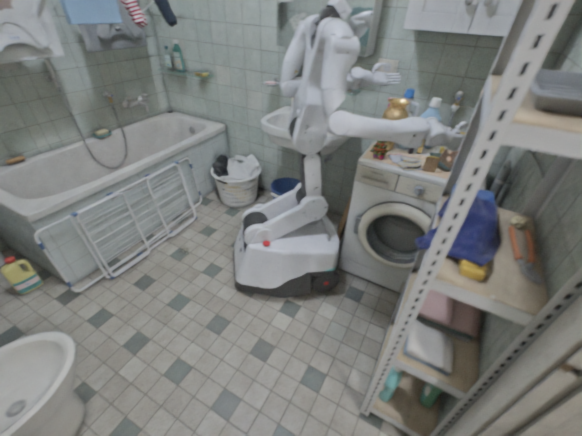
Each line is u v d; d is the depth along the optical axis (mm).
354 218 1761
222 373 1476
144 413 1327
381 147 1521
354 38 1047
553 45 1429
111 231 1990
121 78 2406
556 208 882
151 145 2755
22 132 1965
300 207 1656
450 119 1761
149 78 2617
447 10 1360
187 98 2734
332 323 1725
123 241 2100
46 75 1976
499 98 519
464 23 1349
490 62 1567
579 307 595
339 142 1823
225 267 2041
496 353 932
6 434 929
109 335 1614
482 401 871
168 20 2030
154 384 1425
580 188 791
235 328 1676
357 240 1837
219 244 2222
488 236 861
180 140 2892
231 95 2479
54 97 2055
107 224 1948
